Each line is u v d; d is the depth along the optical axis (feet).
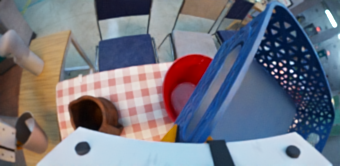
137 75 1.477
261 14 0.242
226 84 0.243
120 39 2.304
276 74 0.576
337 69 15.447
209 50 3.335
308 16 19.350
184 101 1.670
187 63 1.449
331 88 18.174
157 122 1.470
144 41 2.554
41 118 0.806
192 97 0.543
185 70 1.563
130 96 1.388
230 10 3.133
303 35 0.247
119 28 3.740
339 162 2.726
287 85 0.585
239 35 0.365
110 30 3.565
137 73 1.482
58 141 0.917
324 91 0.349
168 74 1.257
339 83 15.383
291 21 0.242
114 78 1.335
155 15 4.534
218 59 0.467
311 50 0.264
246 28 0.317
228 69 0.578
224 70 0.575
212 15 2.922
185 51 2.975
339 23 6.292
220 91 0.252
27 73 0.673
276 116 0.673
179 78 1.628
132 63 2.346
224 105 0.209
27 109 0.627
